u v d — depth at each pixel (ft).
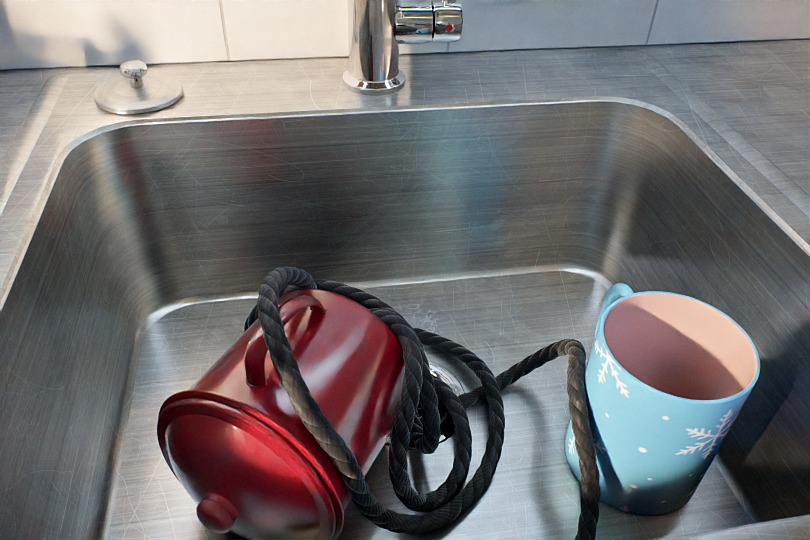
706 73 1.997
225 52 1.937
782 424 1.413
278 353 1.154
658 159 1.825
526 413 1.700
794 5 2.152
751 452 1.509
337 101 1.763
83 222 1.586
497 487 1.534
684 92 1.860
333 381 1.280
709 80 1.959
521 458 1.596
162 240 1.849
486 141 1.850
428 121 1.785
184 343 1.848
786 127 1.745
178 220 1.828
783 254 1.395
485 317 1.965
